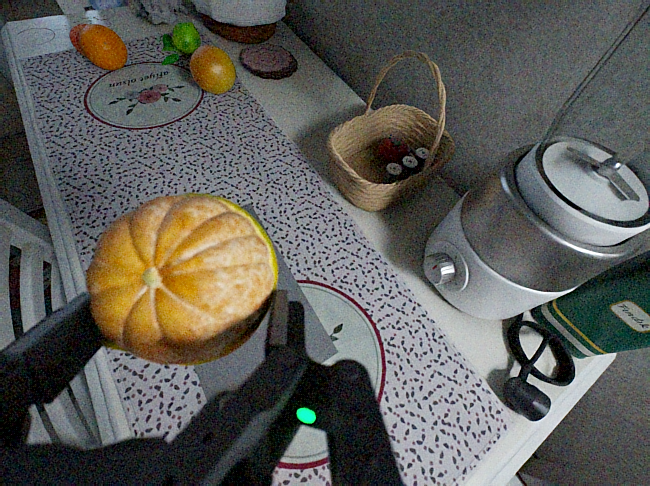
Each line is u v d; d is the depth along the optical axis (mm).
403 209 479
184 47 596
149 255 96
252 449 66
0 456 69
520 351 364
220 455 56
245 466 66
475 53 415
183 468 54
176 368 329
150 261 97
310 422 86
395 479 58
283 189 473
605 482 427
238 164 489
